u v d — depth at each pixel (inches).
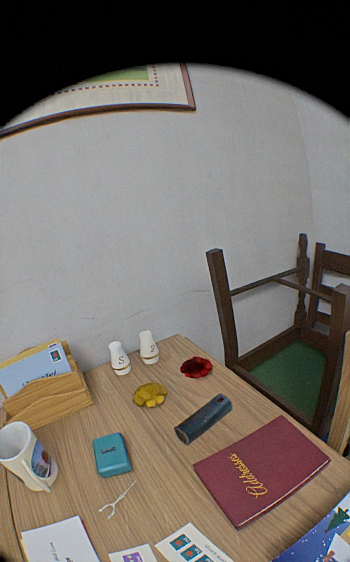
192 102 16.59
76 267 20.35
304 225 32.23
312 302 36.30
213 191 23.43
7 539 8.68
